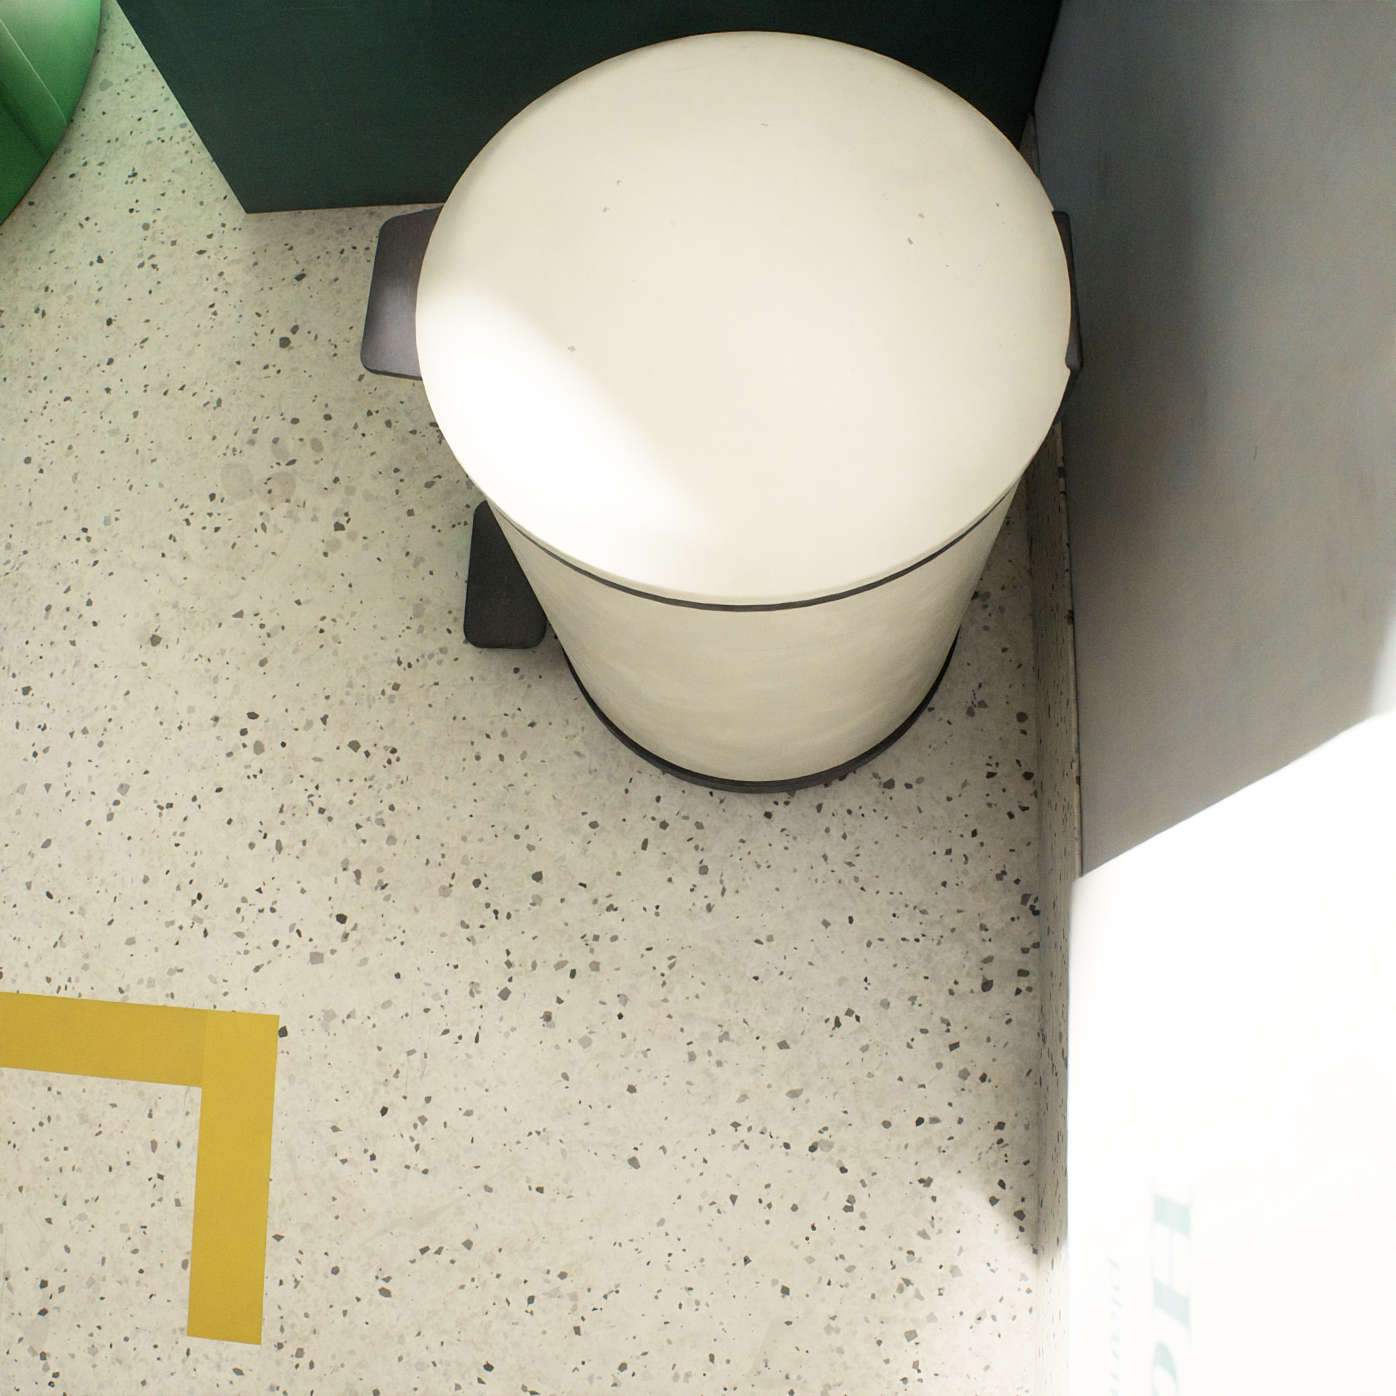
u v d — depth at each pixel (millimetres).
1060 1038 689
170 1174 750
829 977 763
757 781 768
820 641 516
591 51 758
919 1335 707
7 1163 756
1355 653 341
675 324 442
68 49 922
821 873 779
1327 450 359
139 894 796
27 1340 727
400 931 782
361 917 786
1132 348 577
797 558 442
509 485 456
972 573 562
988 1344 703
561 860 789
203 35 738
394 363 480
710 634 501
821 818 787
